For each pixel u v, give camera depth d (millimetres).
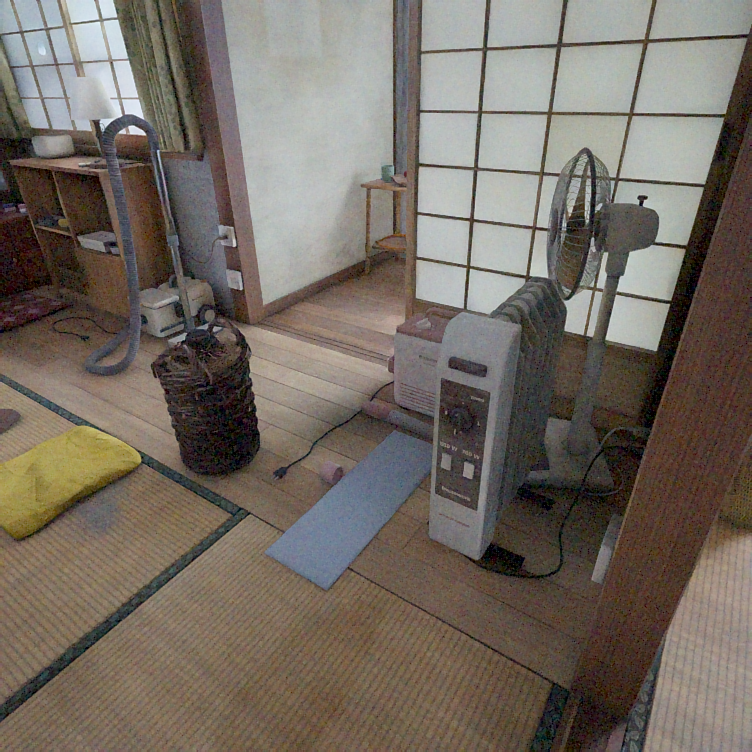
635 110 1280
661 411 638
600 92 1305
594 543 1262
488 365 869
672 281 1398
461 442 963
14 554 1261
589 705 939
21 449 1628
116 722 924
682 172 1281
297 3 2179
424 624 1082
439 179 1646
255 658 1023
